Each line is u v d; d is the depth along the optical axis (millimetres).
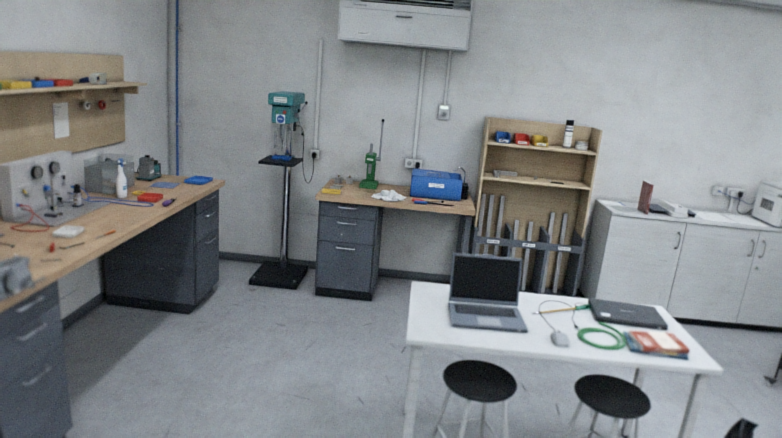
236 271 4801
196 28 4558
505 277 2592
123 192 3398
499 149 4597
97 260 3885
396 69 4537
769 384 3582
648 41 4342
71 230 2729
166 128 4758
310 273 4911
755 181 4561
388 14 4147
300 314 4096
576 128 4509
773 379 3558
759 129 4451
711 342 4191
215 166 4852
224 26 4539
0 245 2446
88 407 2793
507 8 4356
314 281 4739
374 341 3791
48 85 2926
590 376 2577
